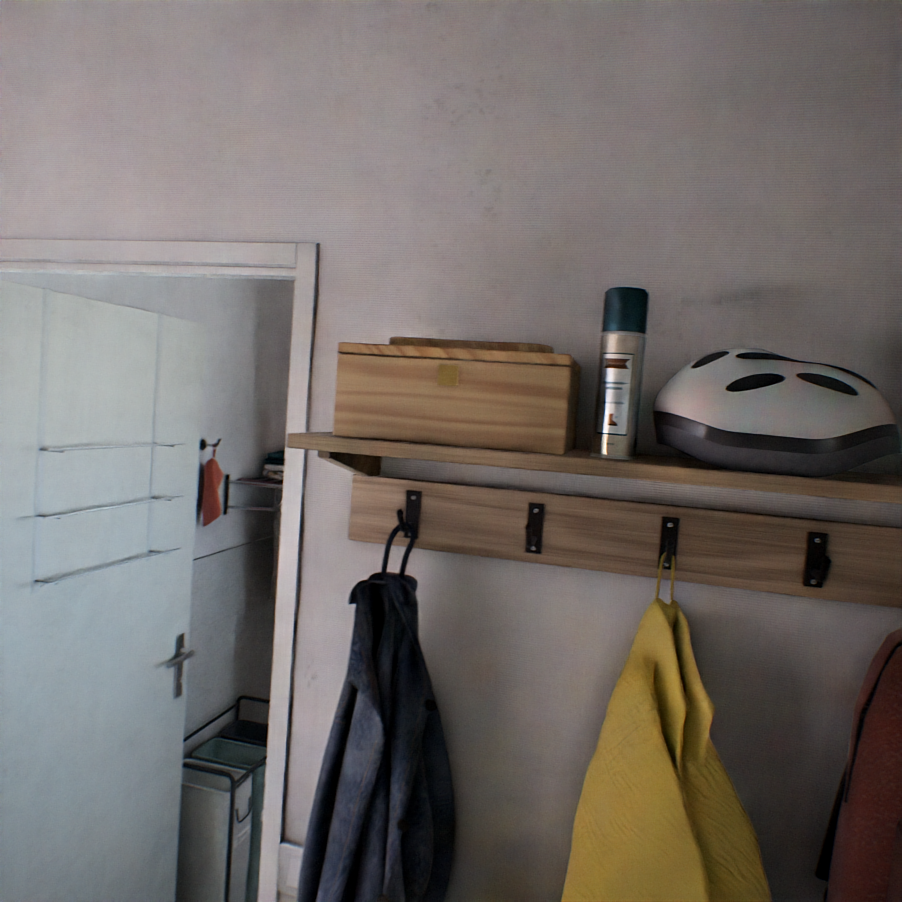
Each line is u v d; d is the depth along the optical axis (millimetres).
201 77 1182
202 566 2629
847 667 964
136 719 2099
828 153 950
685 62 992
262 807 2552
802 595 957
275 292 2979
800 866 986
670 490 1014
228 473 2756
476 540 1068
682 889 905
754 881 913
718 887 915
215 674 2770
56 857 1843
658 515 1000
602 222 1027
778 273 970
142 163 1216
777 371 793
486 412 858
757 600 990
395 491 1098
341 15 1117
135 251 1216
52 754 1801
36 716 1742
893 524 944
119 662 2009
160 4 1197
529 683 1074
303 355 1144
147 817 2185
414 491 1086
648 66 1004
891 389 940
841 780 964
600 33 1019
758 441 776
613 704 974
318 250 1138
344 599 1146
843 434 766
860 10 935
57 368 1716
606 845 946
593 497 1031
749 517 970
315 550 1157
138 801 2138
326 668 1158
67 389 1751
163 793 2252
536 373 844
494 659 1087
